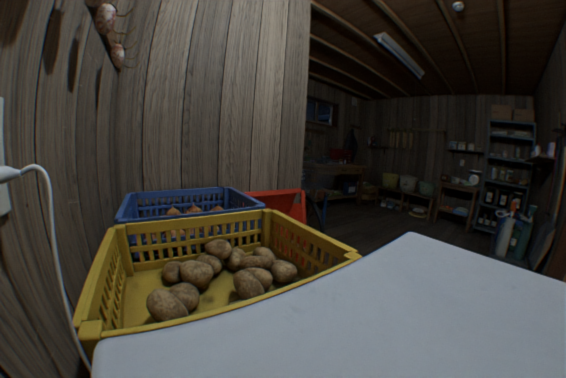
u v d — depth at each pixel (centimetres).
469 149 273.1
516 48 107.0
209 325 13.8
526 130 188.9
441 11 111.9
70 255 25.6
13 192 12.1
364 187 424.9
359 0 130.8
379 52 220.7
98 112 45.9
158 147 83.7
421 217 336.0
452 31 127.9
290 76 115.6
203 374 9.4
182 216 56.4
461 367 8.3
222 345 12.1
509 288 15.1
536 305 10.9
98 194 48.4
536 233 116.5
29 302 11.5
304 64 119.5
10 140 11.3
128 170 77.5
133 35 64.6
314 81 362.8
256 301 25.5
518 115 179.0
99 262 26.9
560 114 80.7
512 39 99.3
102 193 52.7
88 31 26.5
